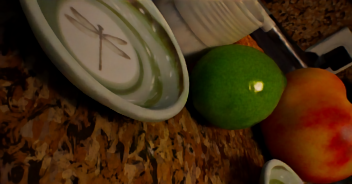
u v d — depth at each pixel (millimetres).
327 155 239
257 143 278
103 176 127
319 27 620
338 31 616
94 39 153
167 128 180
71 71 110
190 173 175
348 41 623
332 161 240
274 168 218
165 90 167
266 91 188
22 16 136
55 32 133
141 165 148
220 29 198
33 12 108
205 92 193
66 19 144
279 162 221
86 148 127
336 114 239
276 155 265
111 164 134
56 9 141
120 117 153
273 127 262
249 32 208
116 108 119
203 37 203
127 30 180
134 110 124
